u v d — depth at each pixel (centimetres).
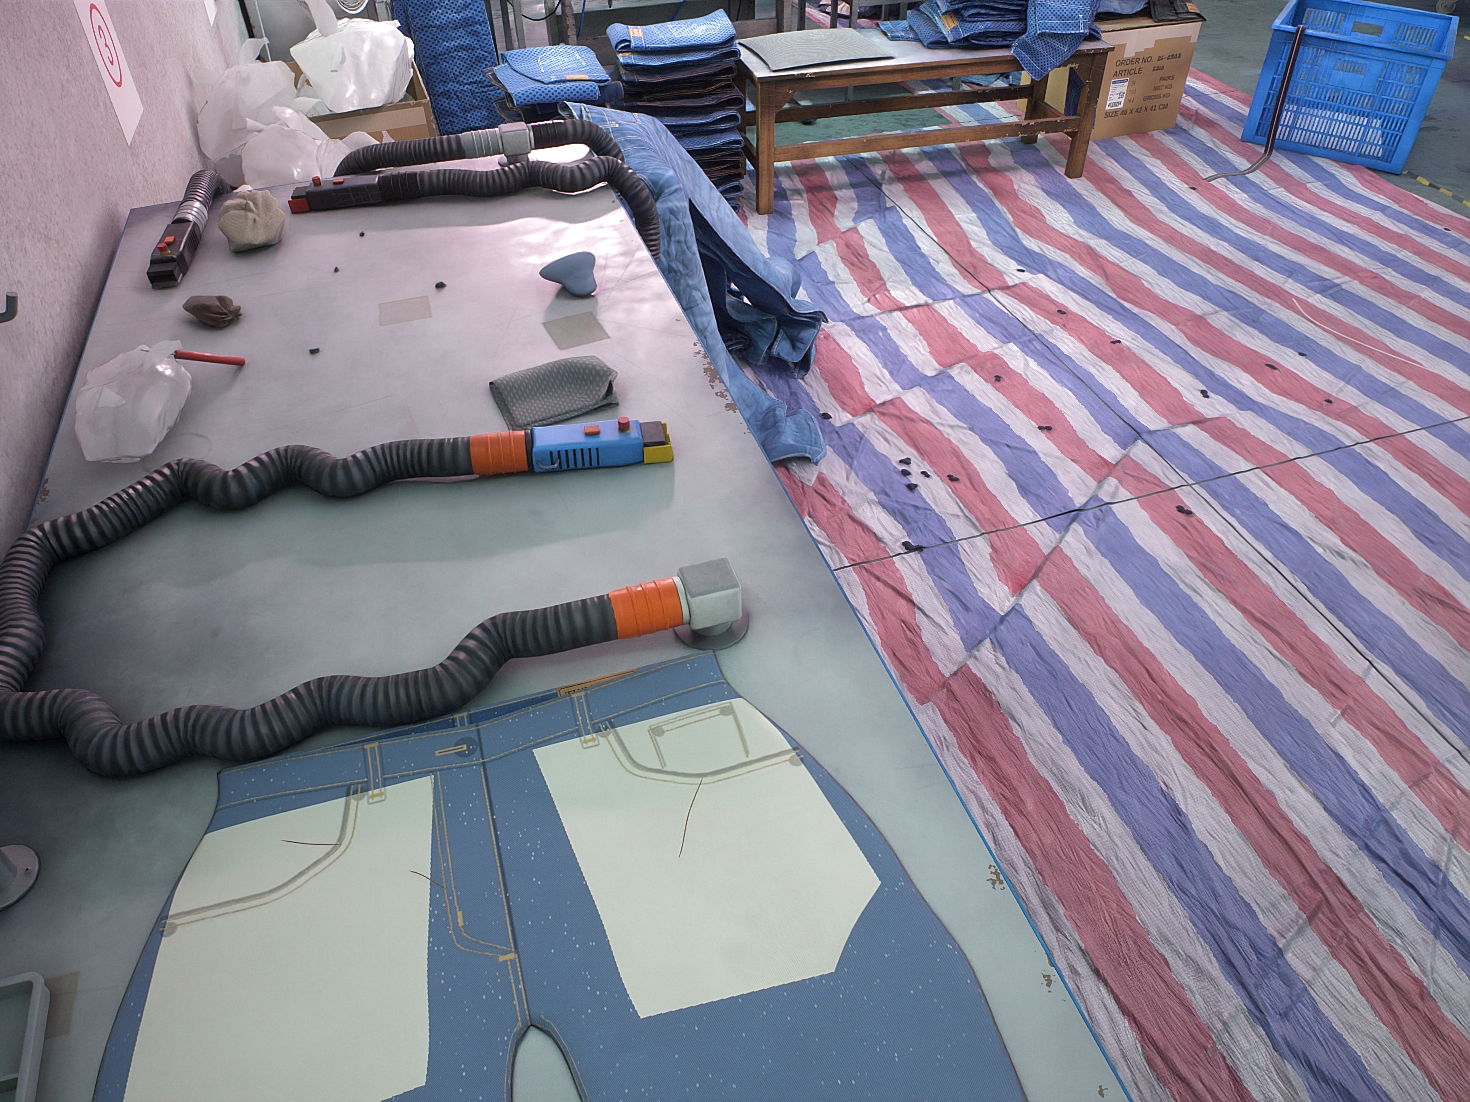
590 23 407.1
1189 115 395.9
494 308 132.3
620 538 98.3
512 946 67.2
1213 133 381.7
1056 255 305.0
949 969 65.7
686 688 83.3
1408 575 200.3
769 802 75.4
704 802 75.5
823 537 210.8
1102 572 202.3
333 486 101.0
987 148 369.4
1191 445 233.3
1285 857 154.3
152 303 135.6
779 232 317.9
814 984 65.1
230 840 73.2
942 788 76.7
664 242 203.4
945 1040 62.3
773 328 253.5
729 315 263.8
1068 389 251.0
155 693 84.4
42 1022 62.9
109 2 180.5
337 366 122.4
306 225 152.8
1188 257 303.7
